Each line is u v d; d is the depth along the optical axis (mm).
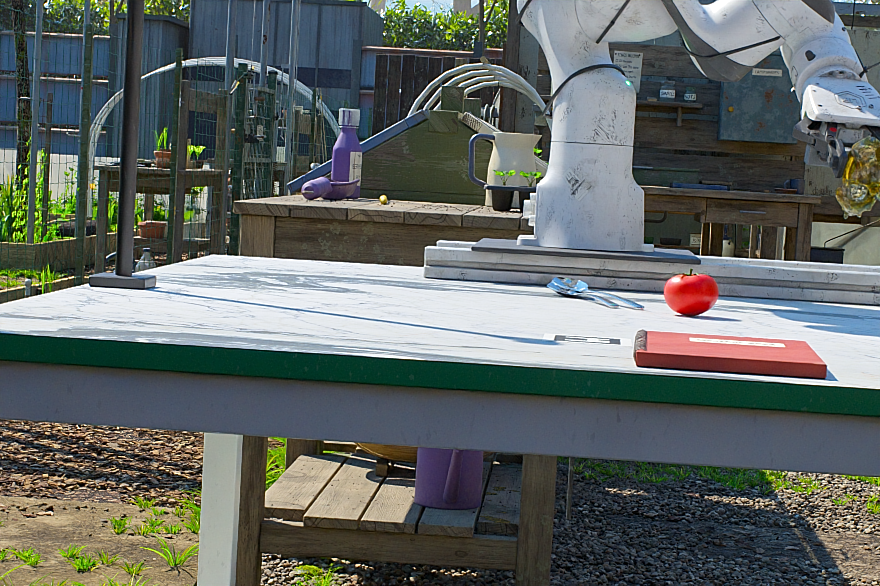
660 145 10415
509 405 1519
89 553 4190
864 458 1502
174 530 4449
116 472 5213
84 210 7701
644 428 1513
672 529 4867
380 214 3431
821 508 5284
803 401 1493
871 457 1502
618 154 2606
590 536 4696
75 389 1543
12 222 13406
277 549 3505
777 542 4738
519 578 3466
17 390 1547
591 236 2592
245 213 3448
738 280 2531
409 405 1525
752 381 1496
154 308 1846
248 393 1534
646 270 2532
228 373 1524
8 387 1547
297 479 3870
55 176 18568
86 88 7686
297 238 3464
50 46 20616
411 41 23772
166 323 1698
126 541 4324
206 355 1524
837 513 5189
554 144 2631
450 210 3631
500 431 1521
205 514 2800
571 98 2603
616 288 2536
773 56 10155
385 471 3965
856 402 1490
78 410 1544
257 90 11653
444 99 4511
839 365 1660
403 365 1513
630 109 2617
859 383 1519
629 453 1515
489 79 6677
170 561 4127
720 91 10359
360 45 20364
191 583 3952
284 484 3804
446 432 1524
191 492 4985
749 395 1496
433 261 2558
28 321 1644
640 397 1502
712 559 4465
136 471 5239
